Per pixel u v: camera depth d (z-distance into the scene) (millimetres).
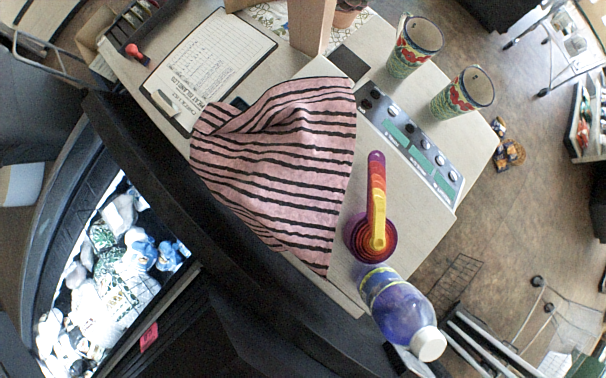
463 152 505
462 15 1421
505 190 1374
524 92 1407
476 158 505
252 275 468
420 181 396
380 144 398
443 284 1346
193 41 501
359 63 468
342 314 695
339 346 464
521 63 1418
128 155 458
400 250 392
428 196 396
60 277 727
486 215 1365
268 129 465
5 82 448
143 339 413
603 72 1371
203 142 464
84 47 1018
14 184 985
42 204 468
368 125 398
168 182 497
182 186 551
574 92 1400
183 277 486
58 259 737
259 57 502
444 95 428
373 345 629
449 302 1342
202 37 502
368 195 331
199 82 497
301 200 389
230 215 685
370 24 513
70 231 741
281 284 547
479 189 1371
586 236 1375
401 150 420
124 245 903
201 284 414
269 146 431
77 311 669
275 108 420
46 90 847
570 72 1441
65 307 781
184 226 455
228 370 306
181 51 500
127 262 694
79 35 940
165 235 908
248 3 493
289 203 389
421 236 393
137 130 566
